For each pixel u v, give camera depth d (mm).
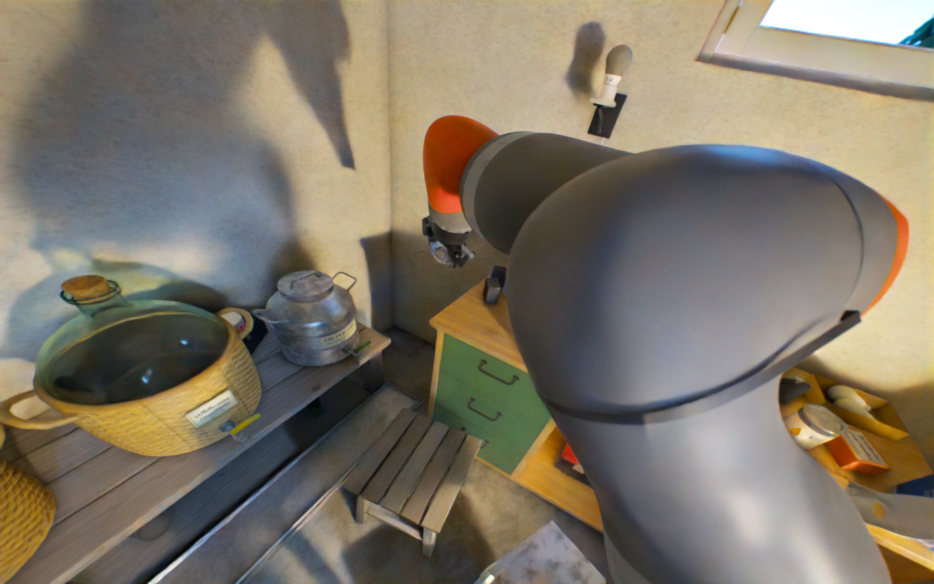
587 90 915
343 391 1349
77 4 574
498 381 1012
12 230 637
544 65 929
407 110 1205
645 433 124
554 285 128
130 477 739
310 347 986
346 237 1383
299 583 1066
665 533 145
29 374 762
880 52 694
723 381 116
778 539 128
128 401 615
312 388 992
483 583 984
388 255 1692
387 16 1050
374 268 1648
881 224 131
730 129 823
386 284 1808
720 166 121
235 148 883
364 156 1253
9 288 671
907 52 679
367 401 1321
